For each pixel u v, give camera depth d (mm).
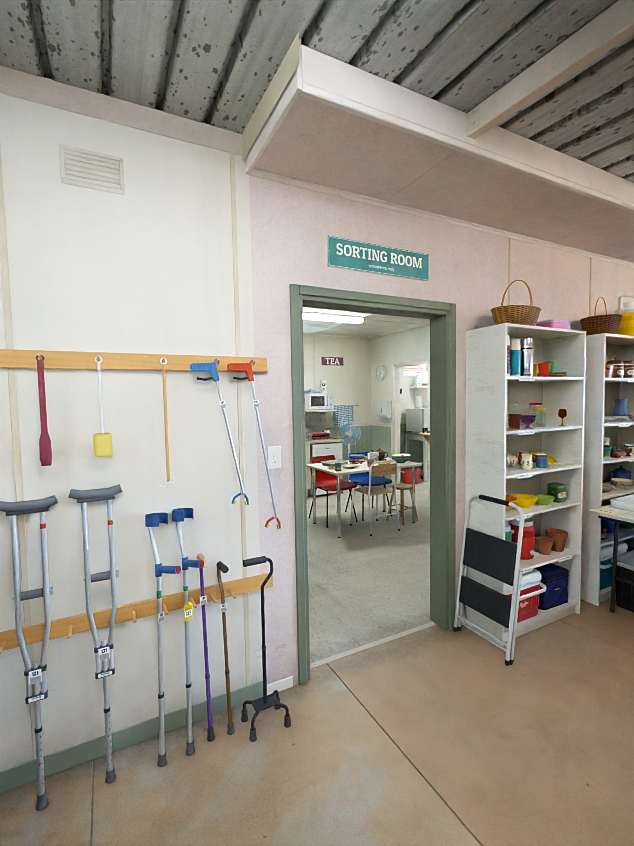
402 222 2422
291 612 2211
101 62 1547
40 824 1524
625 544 3204
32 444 1645
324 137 1755
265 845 1438
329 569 3760
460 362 2688
